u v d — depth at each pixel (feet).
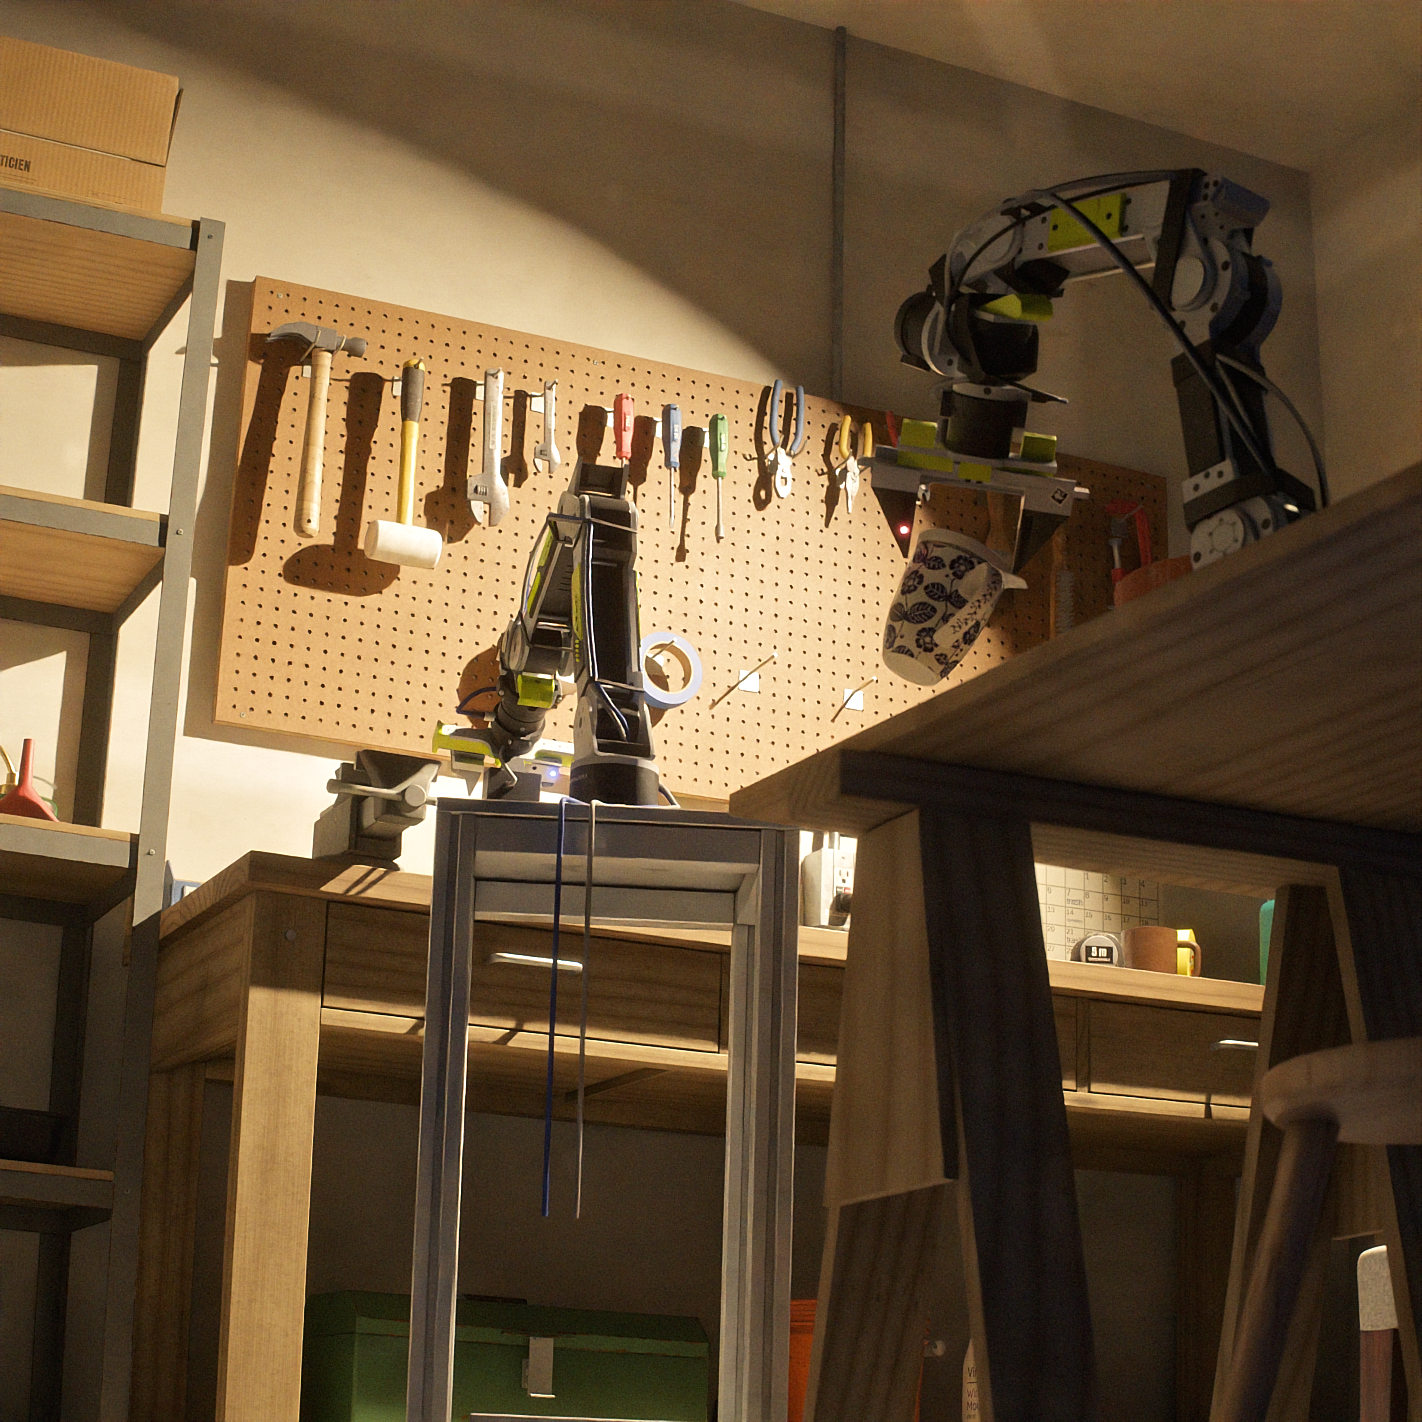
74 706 12.356
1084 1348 6.287
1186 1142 13.606
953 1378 13.459
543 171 14.179
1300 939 7.533
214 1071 11.966
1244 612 5.758
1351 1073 5.572
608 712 9.685
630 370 14.007
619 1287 12.810
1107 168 15.895
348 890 10.620
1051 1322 6.285
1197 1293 13.923
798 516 14.230
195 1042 11.072
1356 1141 6.239
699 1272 13.009
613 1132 13.001
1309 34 15.054
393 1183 12.455
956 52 15.445
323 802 12.778
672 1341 11.342
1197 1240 14.003
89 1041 11.997
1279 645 5.957
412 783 10.583
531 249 14.027
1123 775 6.978
